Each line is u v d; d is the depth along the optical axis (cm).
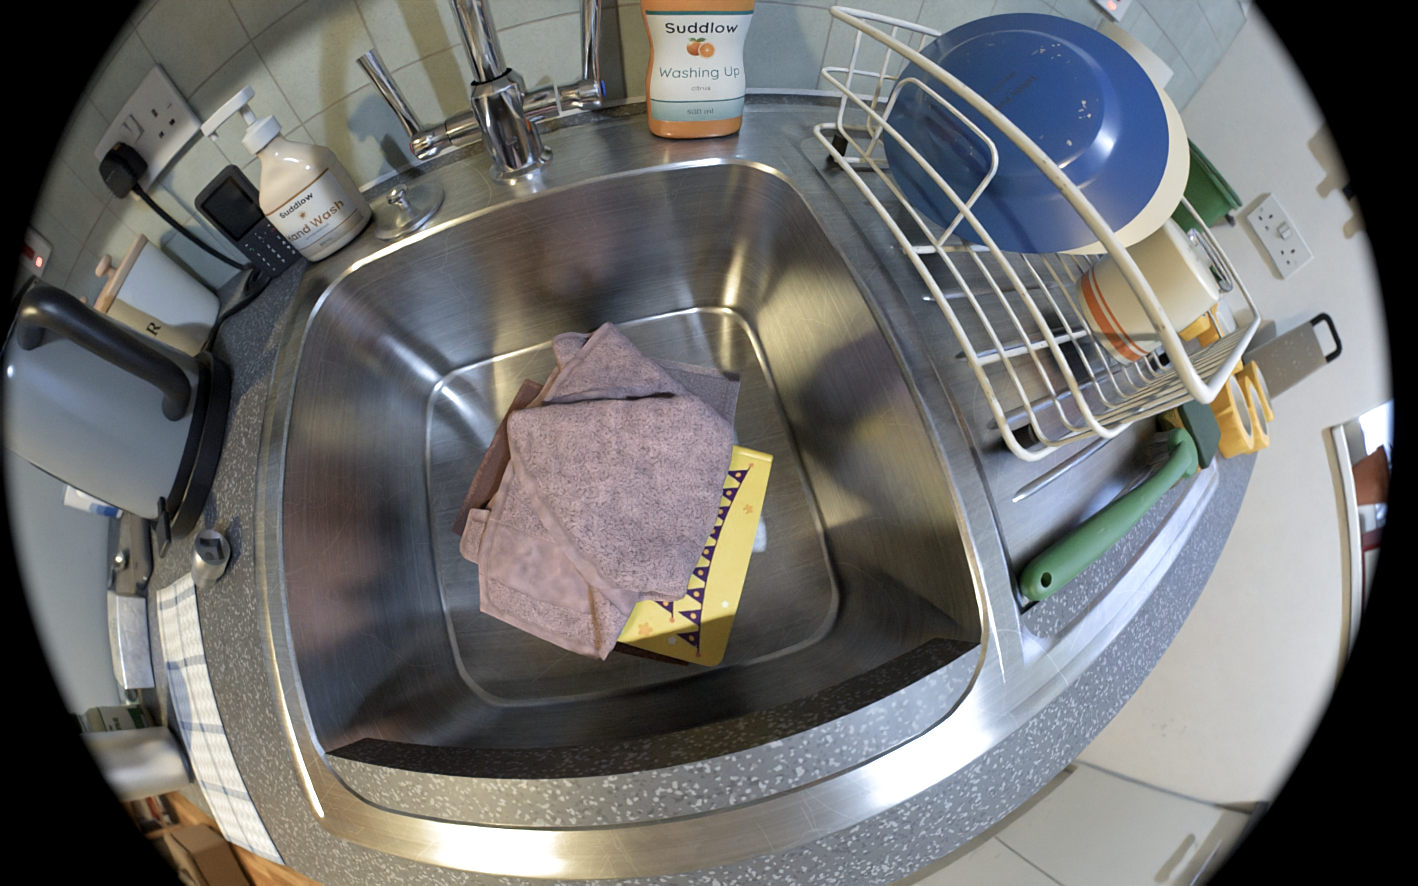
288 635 12.1
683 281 35.8
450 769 11.5
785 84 29.4
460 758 12.8
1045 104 11.0
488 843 9.3
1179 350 5.7
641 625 22.8
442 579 29.4
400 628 22.0
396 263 23.1
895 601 22.0
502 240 25.5
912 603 20.1
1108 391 19.5
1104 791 36.7
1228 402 15.7
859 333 21.7
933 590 18.1
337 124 18.3
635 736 19.3
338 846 6.8
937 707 12.7
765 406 36.2
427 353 33.0
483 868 8.4
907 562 20.5
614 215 26.9
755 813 10.9
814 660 25.4
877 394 21.3
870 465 23.4
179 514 11.6
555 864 9.2
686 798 11.4
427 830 9.0
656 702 24.4
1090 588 14.1
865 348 21.5
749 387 36.9
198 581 10.4
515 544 23.5
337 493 20.3
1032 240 14.8
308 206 17.0
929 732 12.0
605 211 26.3
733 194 27.4
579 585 22.4
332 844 6.8
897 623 21.2
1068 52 8.6
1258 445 14.7
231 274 22.7
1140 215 11.2
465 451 34.0
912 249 19.1
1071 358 20.3
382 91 13.8
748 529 26.1
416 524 28.9
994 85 13.0
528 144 21.8
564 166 24.2
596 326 38.3
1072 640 12.9
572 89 19.4
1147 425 18.5
